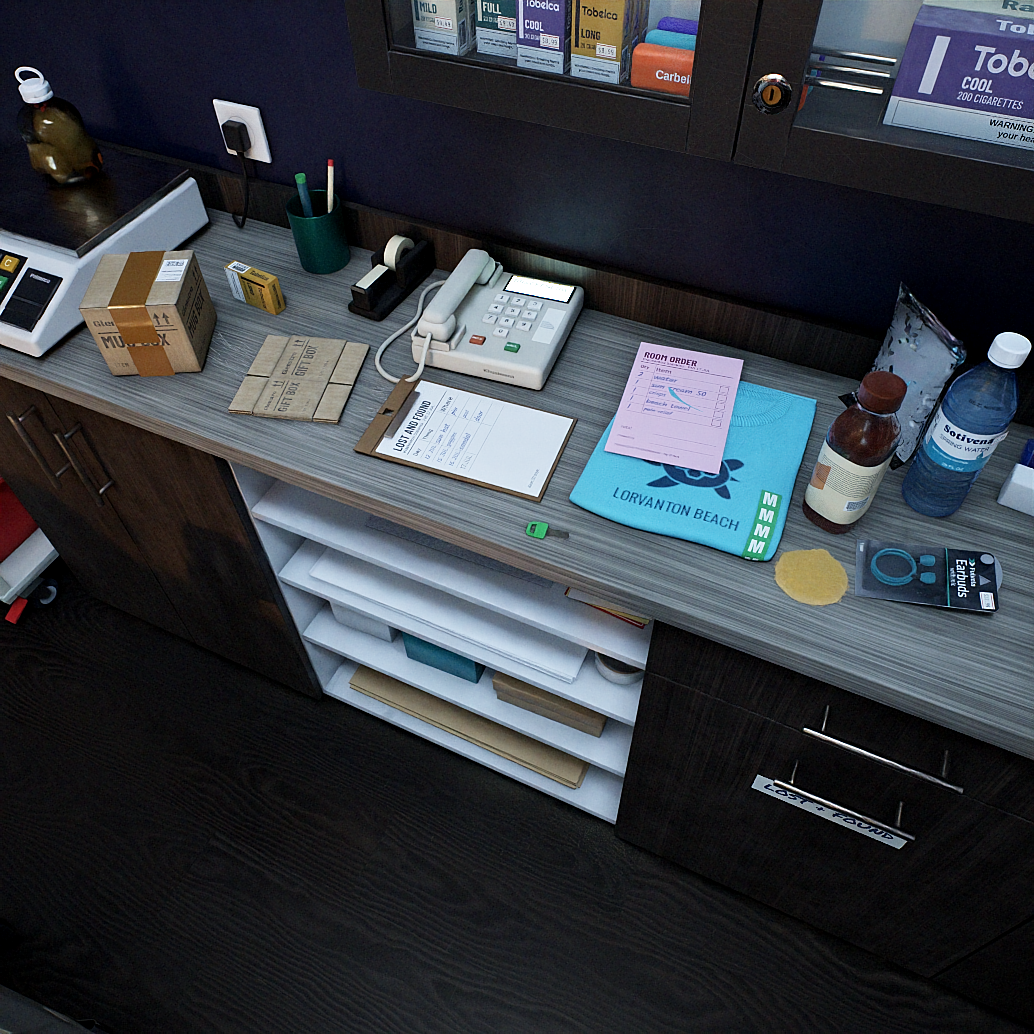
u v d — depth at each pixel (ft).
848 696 3.041
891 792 3.376
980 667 2.823
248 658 5.711
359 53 2.923
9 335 3.881
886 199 3.183
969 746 2.941
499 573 3.963
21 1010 3.096
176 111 4.438
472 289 4.008
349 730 5.920
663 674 3.493
